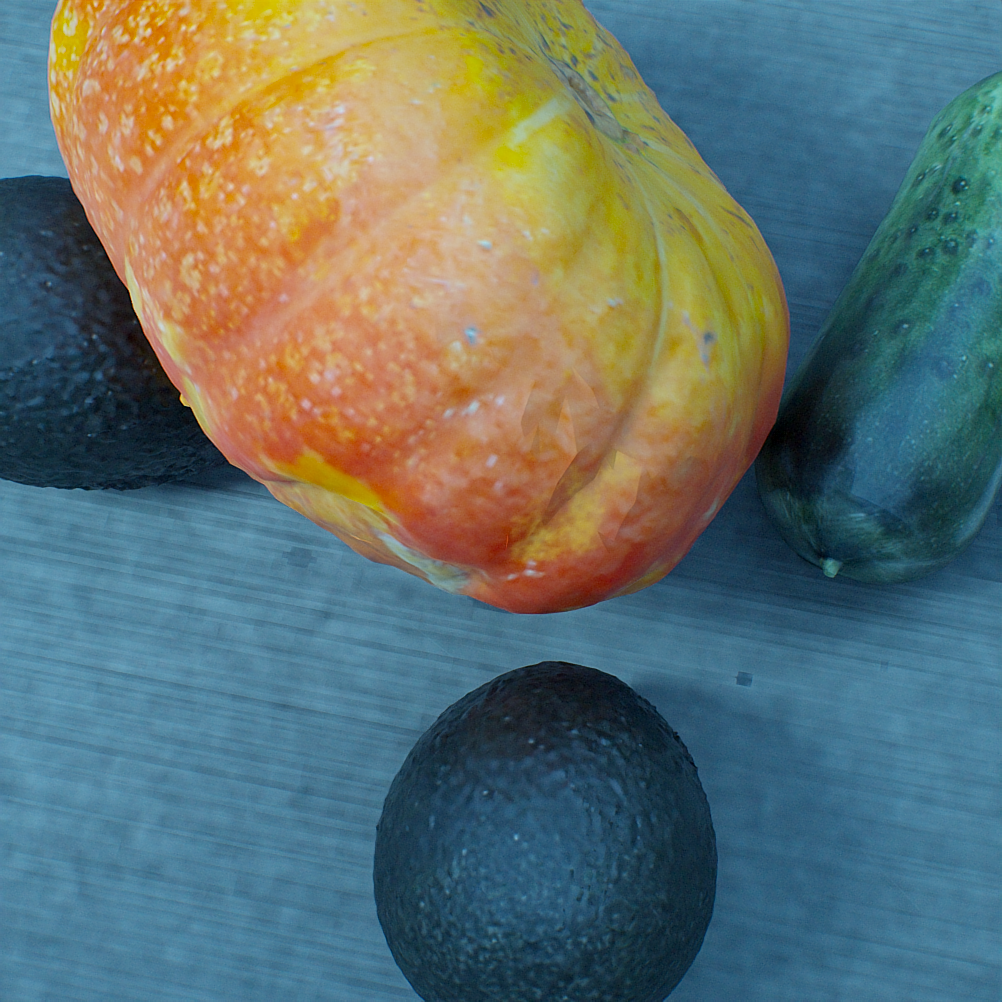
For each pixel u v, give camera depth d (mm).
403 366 484
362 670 609
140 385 583
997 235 602
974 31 697
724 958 576
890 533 585
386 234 484
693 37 696
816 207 671
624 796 518
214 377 501
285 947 577
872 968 575
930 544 588
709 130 682
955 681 607
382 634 613
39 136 682
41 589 619
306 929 579
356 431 489
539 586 521
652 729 542
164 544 625
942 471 583
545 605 529
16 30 698
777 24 698
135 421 587
